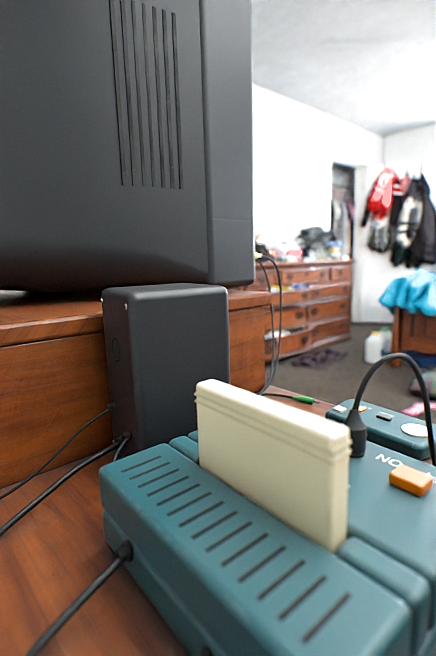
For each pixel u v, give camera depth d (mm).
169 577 192
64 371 368
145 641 201
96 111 426
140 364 316
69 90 414
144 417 325
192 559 177
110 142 435
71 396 376
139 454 273
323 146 4250
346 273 4004
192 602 177
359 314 5218
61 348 364
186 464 258
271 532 191
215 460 247
